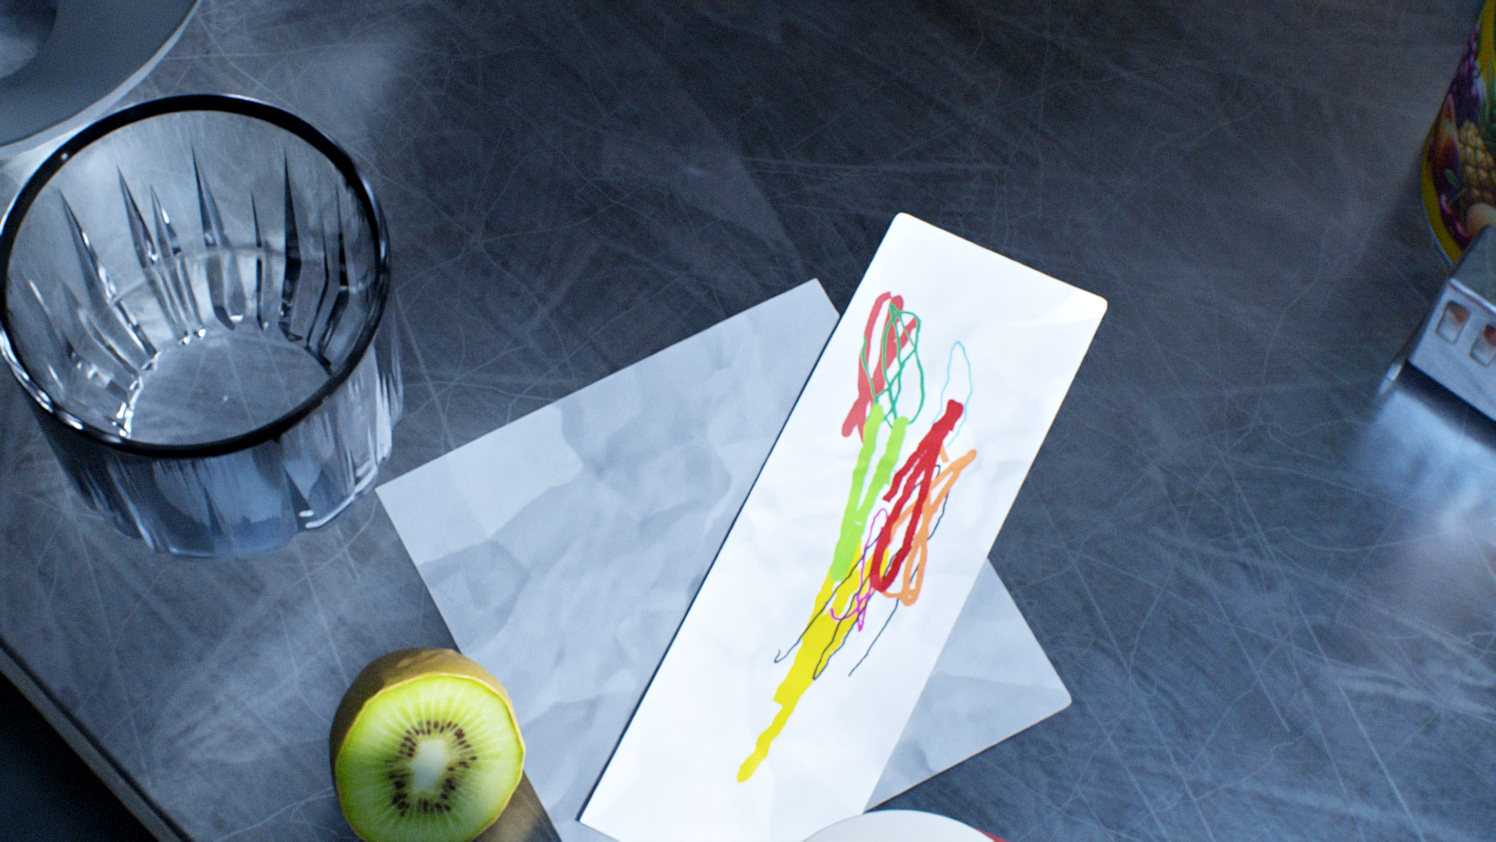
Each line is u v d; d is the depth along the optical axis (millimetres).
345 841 692
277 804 695
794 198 756
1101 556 716
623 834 690
